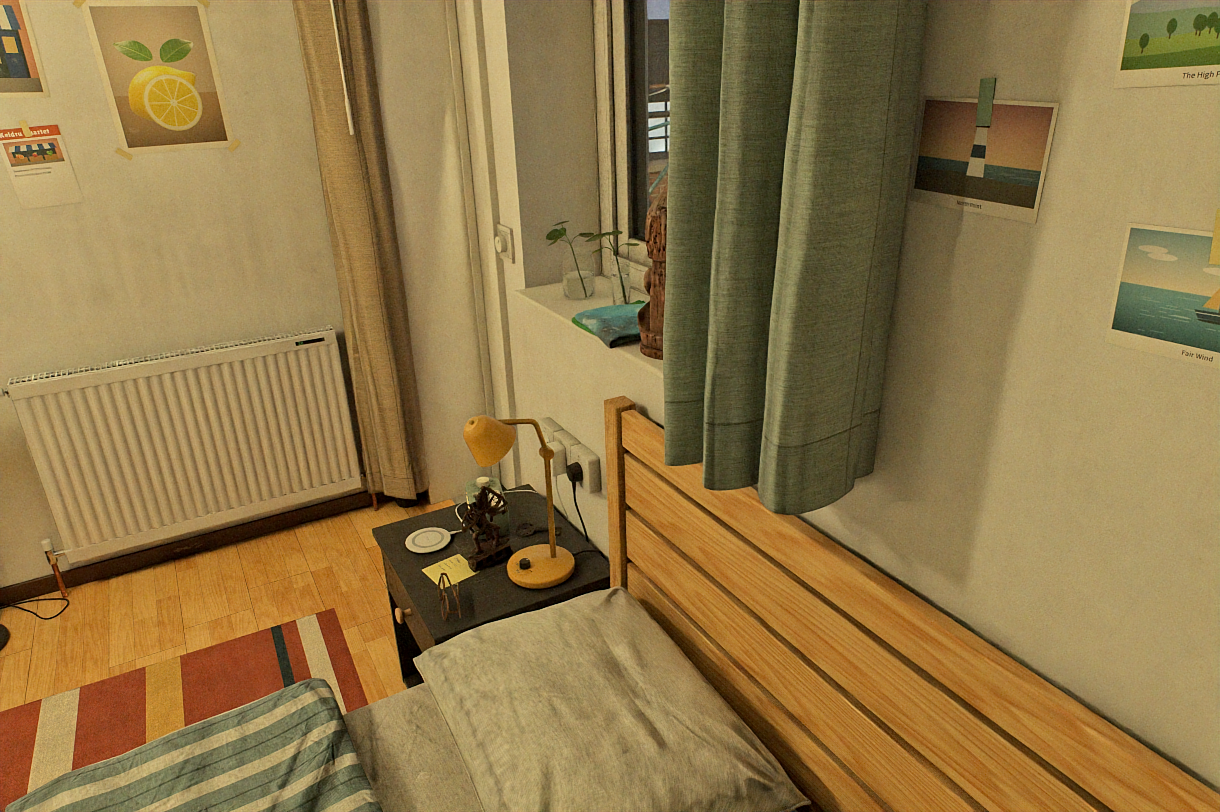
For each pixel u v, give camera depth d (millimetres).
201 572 2737
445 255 2809
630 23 1674
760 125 801
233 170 2525
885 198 814
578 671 1234
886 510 1013
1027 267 779
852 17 708
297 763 1221
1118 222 698
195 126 2437
